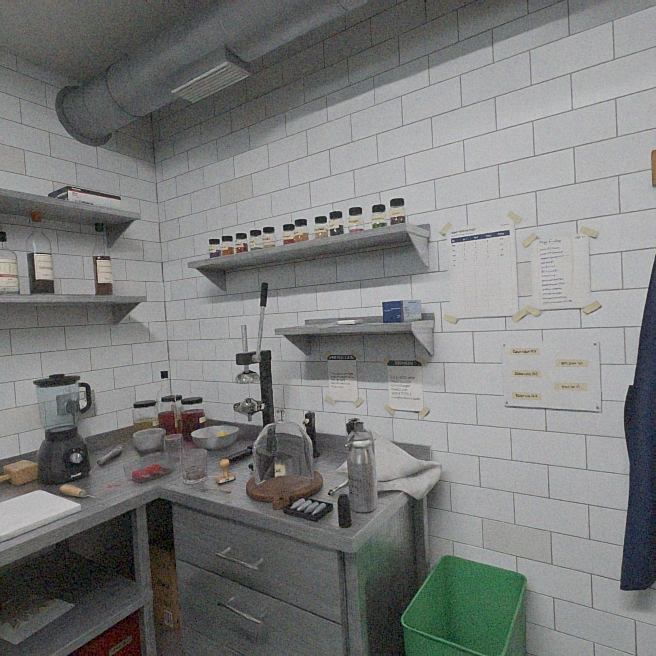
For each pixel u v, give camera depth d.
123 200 2.100
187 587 1.413
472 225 1.385
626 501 1.206
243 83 1.888
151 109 1.740
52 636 1.263
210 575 1.345
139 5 1.504
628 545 1.160
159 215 2.259
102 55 1.767
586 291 1.223
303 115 1.724
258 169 1.869
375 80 1.546
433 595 1.369
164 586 1.761
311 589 1.126
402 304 1.385
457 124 1.398
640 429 1.115
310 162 1.719
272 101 1.806
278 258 1.726
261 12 1.272
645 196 1.142
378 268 1.583
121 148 2.101
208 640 1.370
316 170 1.706
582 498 1.265
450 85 1.402
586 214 1.217
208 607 1.360
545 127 1.260
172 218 2.203
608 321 1.204
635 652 1.216
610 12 1.160
